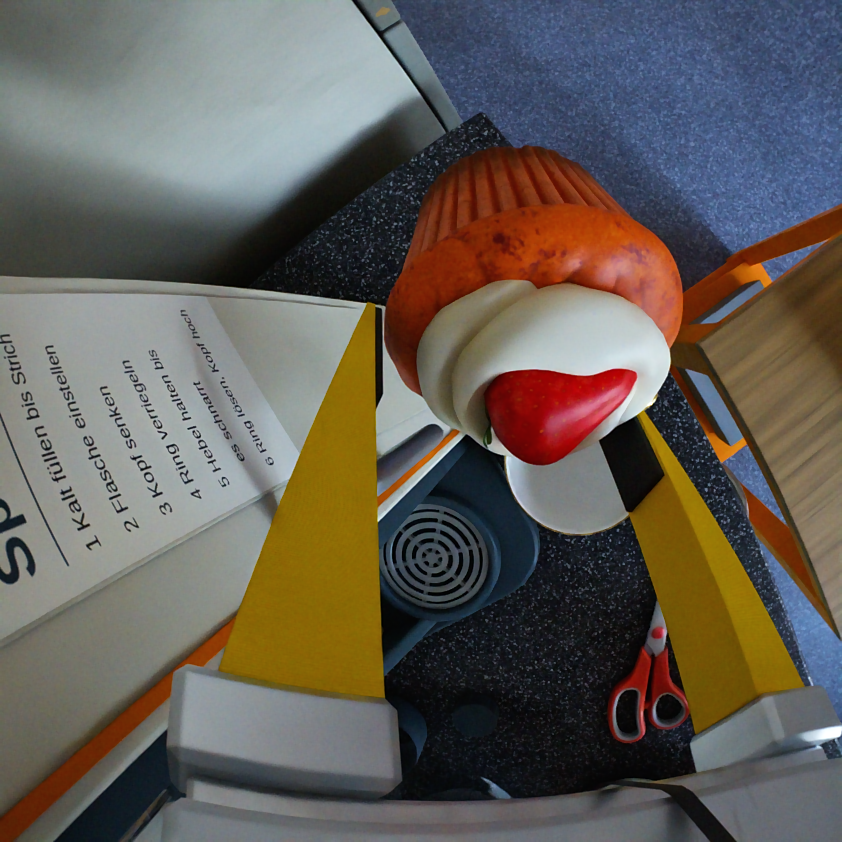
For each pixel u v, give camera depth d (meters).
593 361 0.111
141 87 0.218
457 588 0.437
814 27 0.990
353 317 0.319
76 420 0.104
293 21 0.241
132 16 0.181
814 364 0.405
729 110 1.074
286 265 0.447
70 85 0.191
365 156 0.470
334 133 0.400
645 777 0.459
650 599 0.430
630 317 0.111
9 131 0.191
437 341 0.120
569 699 0.460
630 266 0.113
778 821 0.057
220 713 0.051
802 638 1.256
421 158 0.408
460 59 1.196
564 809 0.062
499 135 0.393
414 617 0.450
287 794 0.052
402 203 0.418
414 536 0.436
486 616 0.462
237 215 0.430
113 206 0.297
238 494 0.145
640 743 0.454
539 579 0.447
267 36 0.241
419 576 0.436
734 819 0.055
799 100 1.024
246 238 0.480
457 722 0.468
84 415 0.107
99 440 0.108
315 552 0.075
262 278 0.453
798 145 1.048
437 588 0.435
